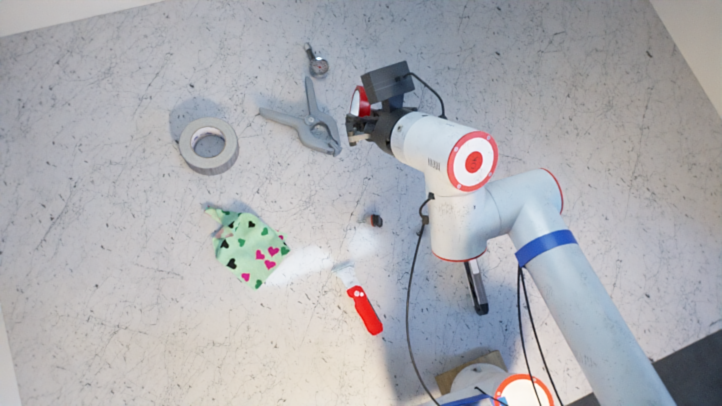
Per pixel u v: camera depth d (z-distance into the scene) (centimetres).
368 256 118.7
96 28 126.6
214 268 113.1
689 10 143.6
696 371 203.5
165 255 112.5
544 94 139.1
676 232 131.9
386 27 138.5
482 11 144.7
